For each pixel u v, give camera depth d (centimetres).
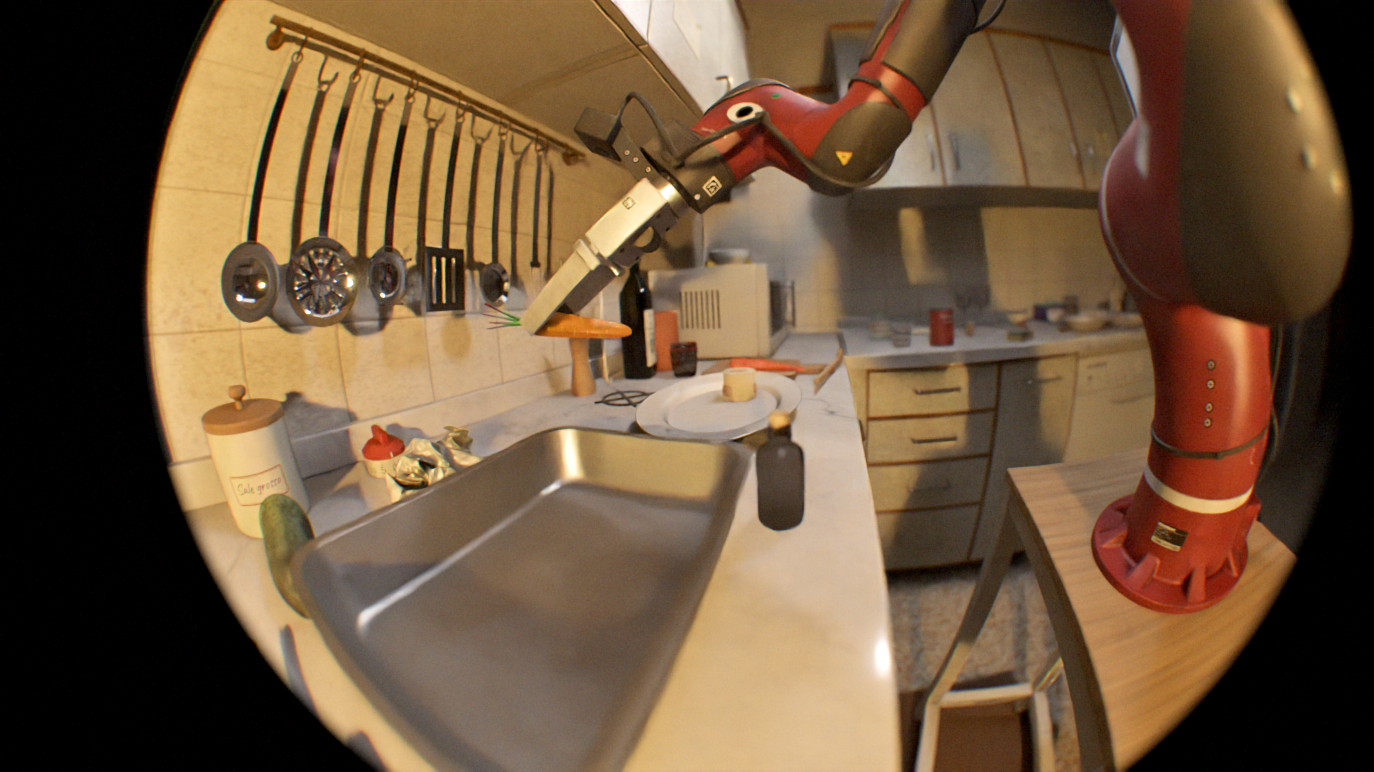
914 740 29.4
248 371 10.1
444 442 28.5
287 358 16.2
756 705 9.0
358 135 25.2
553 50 40.8
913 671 52.4
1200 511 7.9
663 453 30.5
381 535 10.8
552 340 67.9
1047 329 97.1
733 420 49.3
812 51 151.7
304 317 16.8
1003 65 101.3
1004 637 52.6
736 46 102.7
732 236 161.5
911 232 143.8
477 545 17.8
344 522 12.8
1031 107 99.6
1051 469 34.0
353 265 23.5
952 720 31.6
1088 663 7.0
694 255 153.2
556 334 35.7
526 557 18.3
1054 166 98.6
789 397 54.1
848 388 64.5
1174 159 6.6
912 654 58.7
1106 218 16.6
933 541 86.2
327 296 20.2
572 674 9.4
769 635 13.9
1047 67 96.1
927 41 23.0
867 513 25.6
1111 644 7.0
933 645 59.8
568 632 12.4
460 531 17.2
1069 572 16.6
